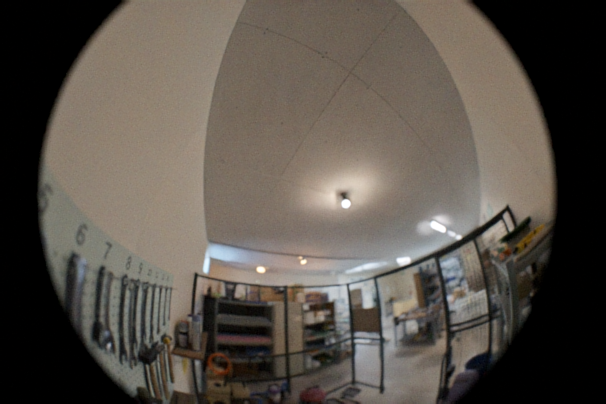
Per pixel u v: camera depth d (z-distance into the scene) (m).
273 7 0.330
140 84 0.156
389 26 0.353
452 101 0.589
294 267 4.183
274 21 0.392
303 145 0.998
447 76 0.465
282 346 2.067
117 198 0.197
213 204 1.516
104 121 0.102
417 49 0.409
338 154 1.063
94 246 0.103
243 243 2.473
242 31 0.414
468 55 0.179
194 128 0.621
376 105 0.746
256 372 1.647
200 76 0.420
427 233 2.837
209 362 0.850
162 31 0.109
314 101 0.753
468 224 3.103
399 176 1.249
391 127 0.858
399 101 0.700
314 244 2.556
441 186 1.380
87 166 0.088
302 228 2.013
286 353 1.331
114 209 0.188
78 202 0.072
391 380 0.953
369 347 2.704
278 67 0.592
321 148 1.020
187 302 1.044
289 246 2.596
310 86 0.682
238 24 0.379
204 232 1.949
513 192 0.369
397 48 0.444
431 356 1.057
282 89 0.692
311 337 2.452
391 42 0.425
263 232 2.092
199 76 0.412
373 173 1.220
